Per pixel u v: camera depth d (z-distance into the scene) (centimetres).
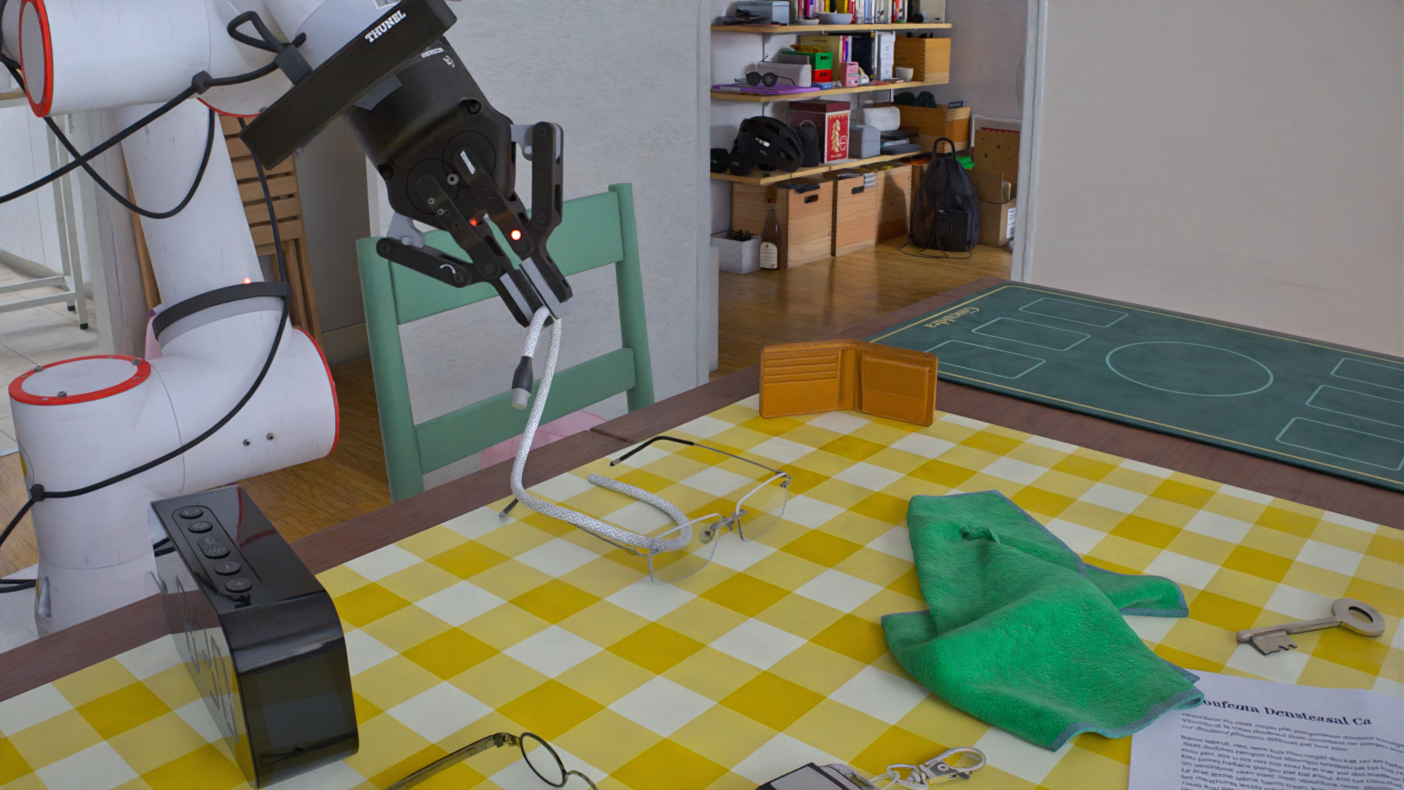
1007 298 119.5
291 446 97.2
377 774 47.3
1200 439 82.0
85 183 279.5
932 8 509.4
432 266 66.7
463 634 58.2
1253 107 202.9
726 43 447.4
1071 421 86.5
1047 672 52.8
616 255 126.4
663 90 278.6
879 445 82.0
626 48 267.4
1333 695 50.8
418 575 64.1
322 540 68.3
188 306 94.0
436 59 63.9
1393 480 74.2
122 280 286.1
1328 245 199.7
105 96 66.1
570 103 259.7
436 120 63.6
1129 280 227.9
